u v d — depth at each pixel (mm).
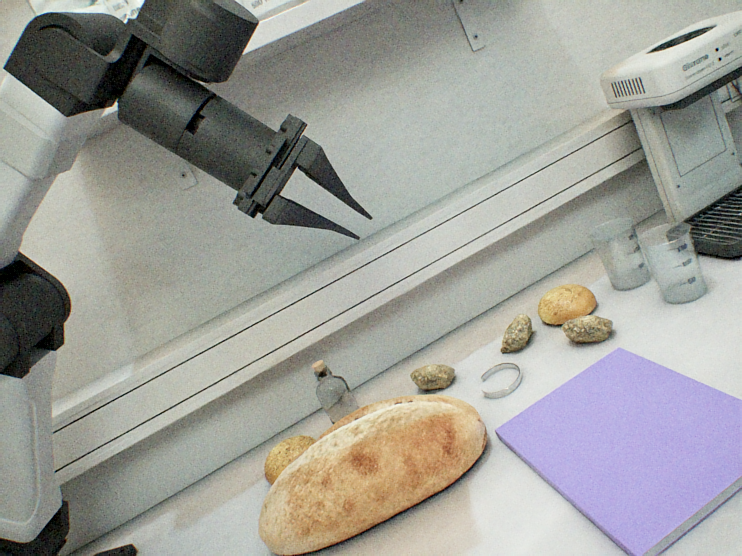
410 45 877
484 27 906
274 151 459
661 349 684
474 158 932
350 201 537
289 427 897
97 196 787
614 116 917
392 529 607
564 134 951
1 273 565
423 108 896
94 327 810
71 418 755
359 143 876
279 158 467
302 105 845
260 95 827
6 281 565
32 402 573
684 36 840
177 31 445
